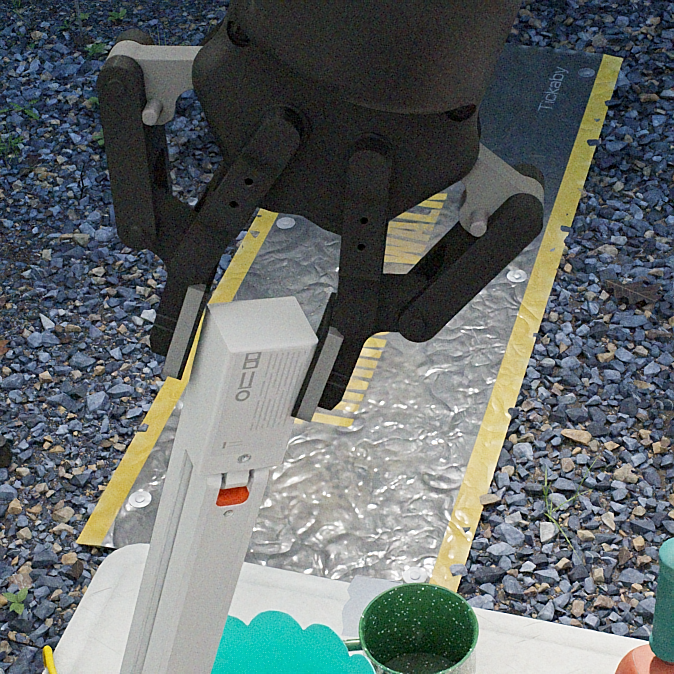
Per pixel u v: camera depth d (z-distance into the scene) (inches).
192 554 21.87
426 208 117.18
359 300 19.35
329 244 114.53
